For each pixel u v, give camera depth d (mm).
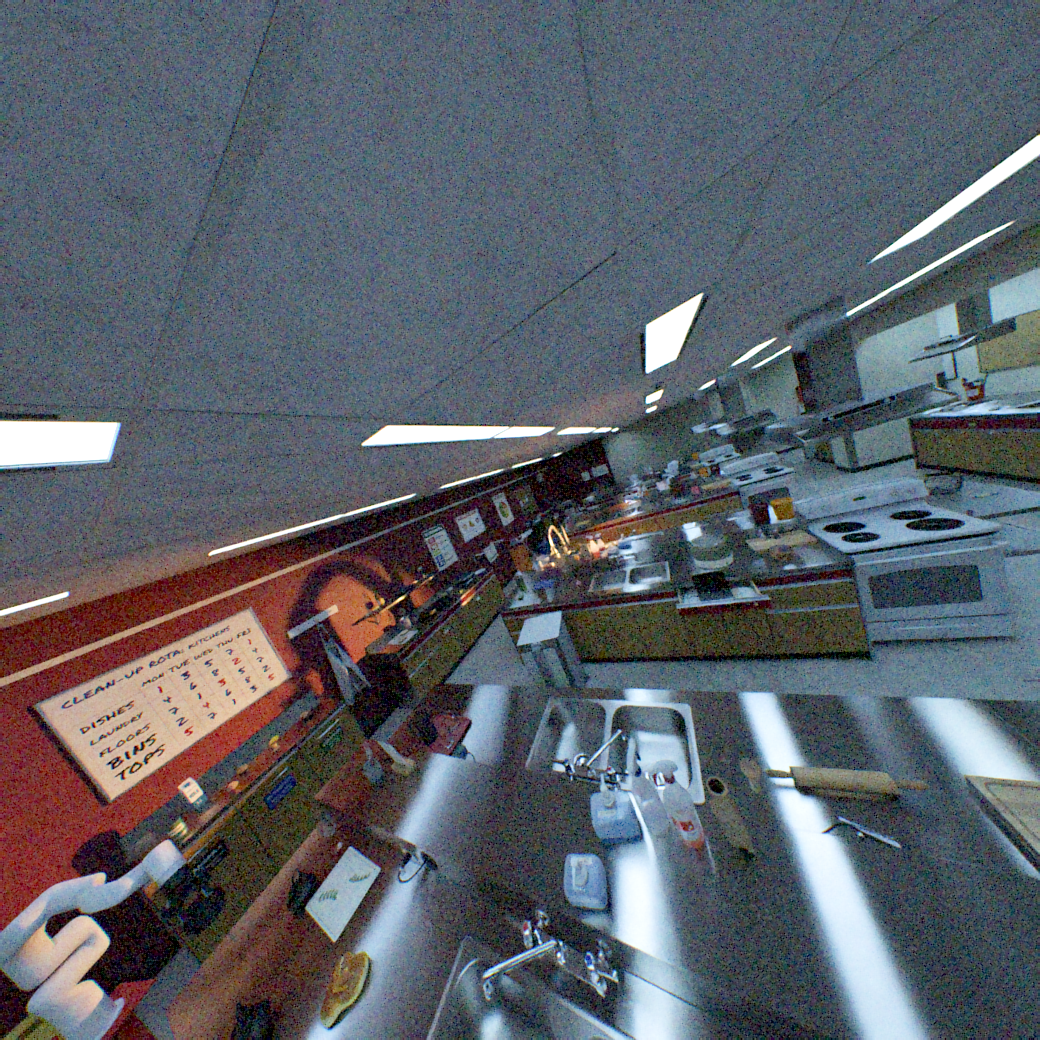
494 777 1333
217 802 2128
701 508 4826
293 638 3160
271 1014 982
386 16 220
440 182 345
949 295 3144
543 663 2521
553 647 2478
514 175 371
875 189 773
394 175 320
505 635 4652
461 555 5884
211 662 2597
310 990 1001
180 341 411
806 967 635
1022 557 2481
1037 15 444
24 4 168
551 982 827
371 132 279
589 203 459
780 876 763
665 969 718
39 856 1785
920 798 887
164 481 799
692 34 302
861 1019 565
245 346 465
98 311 335
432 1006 868
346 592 3767
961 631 2015
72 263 286
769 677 2333
